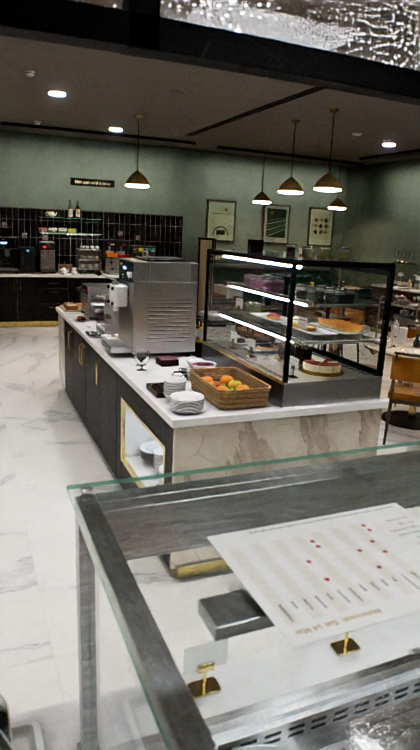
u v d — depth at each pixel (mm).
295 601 592
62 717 1000
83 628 857
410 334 6377
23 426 5022
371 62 920
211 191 11125
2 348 8043
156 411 2855
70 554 3109
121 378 3579
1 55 5107
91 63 5284
